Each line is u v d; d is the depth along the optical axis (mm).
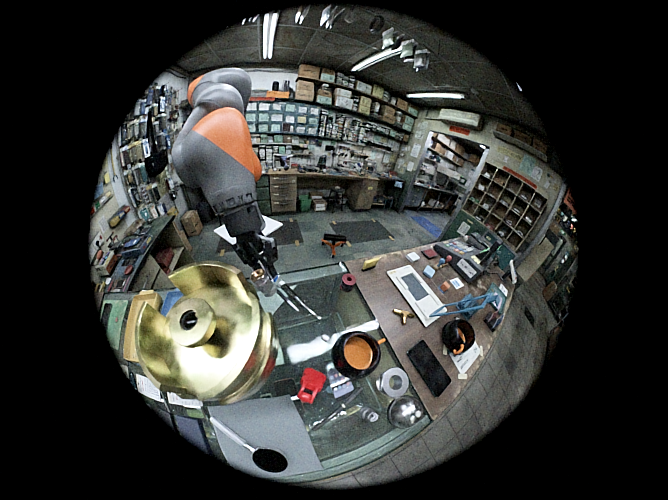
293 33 540
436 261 648
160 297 271
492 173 1376
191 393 66
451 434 387
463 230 1848
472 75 516
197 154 154
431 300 449
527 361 653
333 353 278
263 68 1183
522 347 869
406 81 1336
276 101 1515
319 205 2698
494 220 1508
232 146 182
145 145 534
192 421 86
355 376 237
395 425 168
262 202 2176
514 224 1218
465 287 531
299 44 766
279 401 200
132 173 521
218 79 201
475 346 316
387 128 2367
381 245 2241
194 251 1507
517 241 1198
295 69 1345
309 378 224
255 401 188
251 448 94
